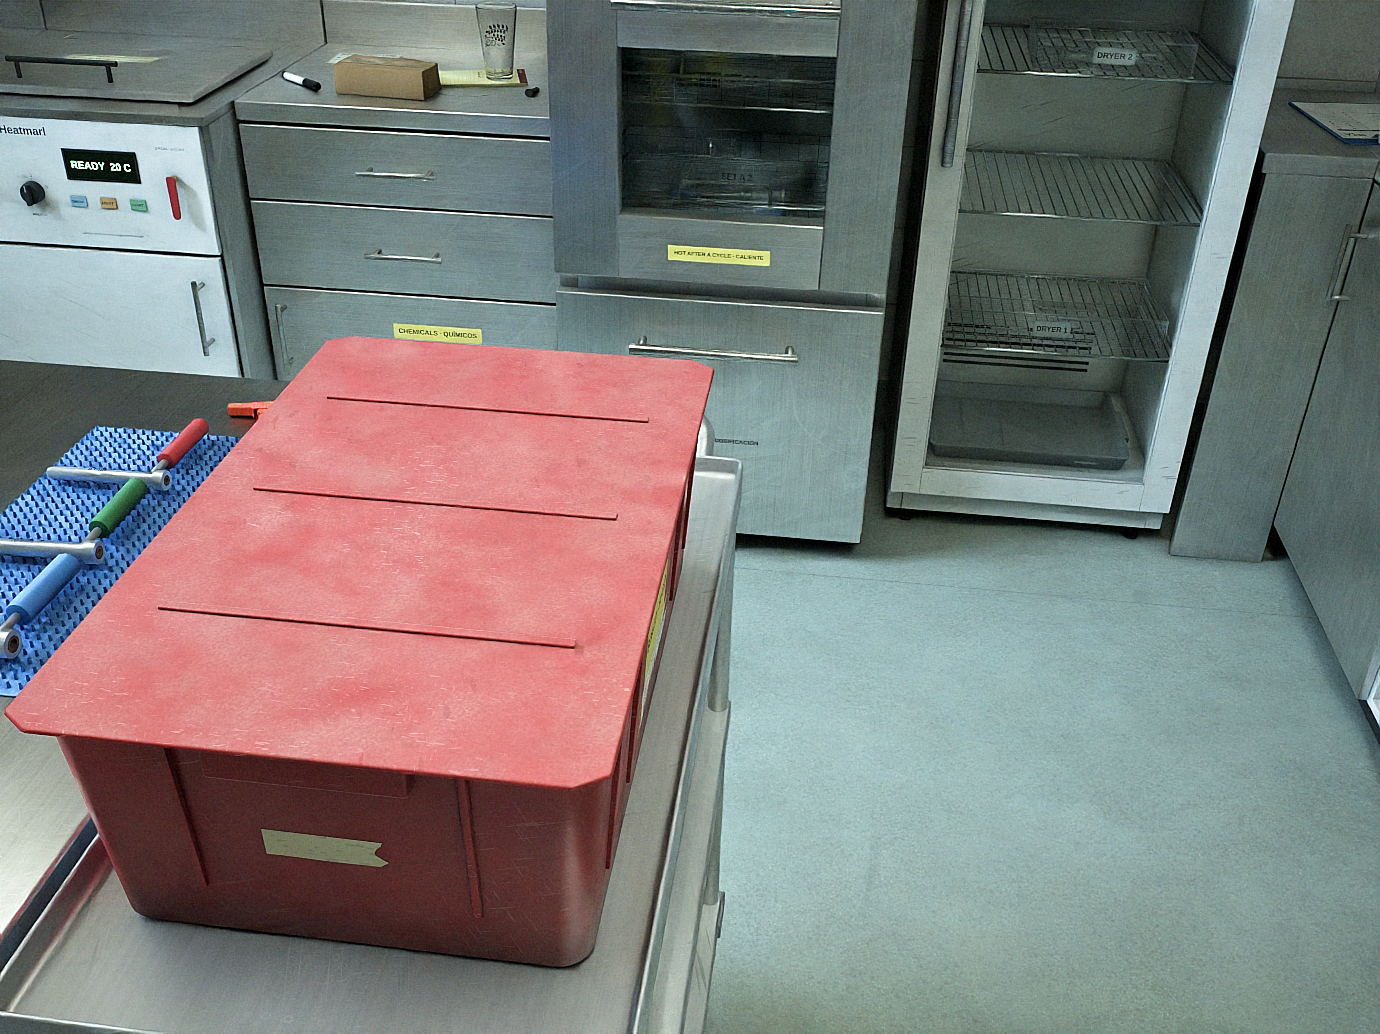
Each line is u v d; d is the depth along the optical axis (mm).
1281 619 2816
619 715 817
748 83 2567
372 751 785
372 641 876
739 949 2046
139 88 2712
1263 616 2824
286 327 2993
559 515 1014
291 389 1191
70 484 1395
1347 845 2257
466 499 1033
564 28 2419
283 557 959
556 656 866
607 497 1040
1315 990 1999
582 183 2565
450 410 1162
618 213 2593
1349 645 2477
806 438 2794
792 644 2711
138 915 937
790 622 2776
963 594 2875
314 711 815
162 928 928
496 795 809
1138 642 2738
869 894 2145
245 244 2861
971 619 2797
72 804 1002
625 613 908
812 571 2941
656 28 2398
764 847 2229
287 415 1148
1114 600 2866
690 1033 1635
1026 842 2250
